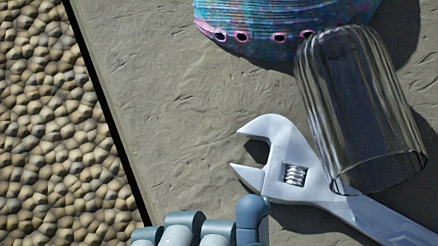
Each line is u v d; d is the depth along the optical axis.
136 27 0.753
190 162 0.721
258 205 0.486
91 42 0.751
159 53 0.747
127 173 1.298
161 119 0.731
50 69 1.234
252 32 0.739
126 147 0.745
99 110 1.219
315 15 0.732
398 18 0.761
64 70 1.234
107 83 0.741
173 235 0.508
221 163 0.721
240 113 0.734
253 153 0.724
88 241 1.167
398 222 0.701
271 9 0.733
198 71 0.744
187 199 0.712
